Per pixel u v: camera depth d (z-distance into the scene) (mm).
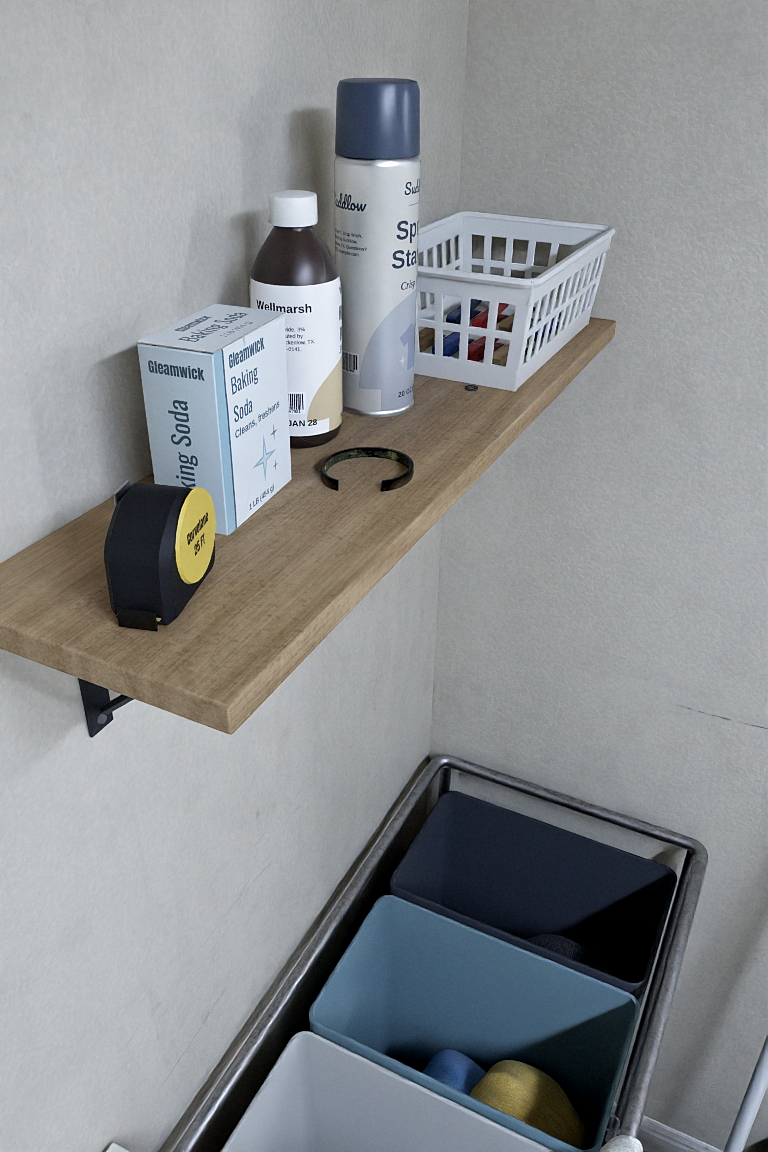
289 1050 1047
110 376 597
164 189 599
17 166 491
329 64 735
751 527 1057
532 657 1287
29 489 557
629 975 1403
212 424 540
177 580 486
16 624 493
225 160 648
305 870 1113
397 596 1167
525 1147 964
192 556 497
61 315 546
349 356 734
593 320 1001
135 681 461
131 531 475
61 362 555
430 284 785
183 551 484
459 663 1353
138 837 761
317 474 657
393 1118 1059
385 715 1236
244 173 671
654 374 1026
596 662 1242
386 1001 1340
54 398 557
